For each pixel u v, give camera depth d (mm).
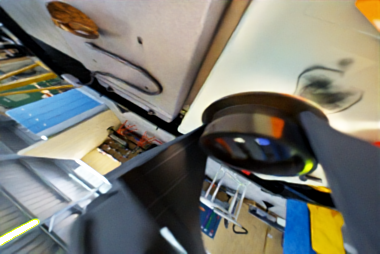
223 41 249
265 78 206
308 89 186
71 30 278
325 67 156
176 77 313
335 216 986
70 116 3018
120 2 226
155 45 264
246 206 4709
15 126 5089
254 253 3882
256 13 150
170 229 62
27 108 2924
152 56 297
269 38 162
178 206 67
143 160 62
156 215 59
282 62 176
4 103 4263
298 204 1093
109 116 4062
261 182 642
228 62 217
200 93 326
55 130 2923
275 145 56
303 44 150
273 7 139
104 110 3740
